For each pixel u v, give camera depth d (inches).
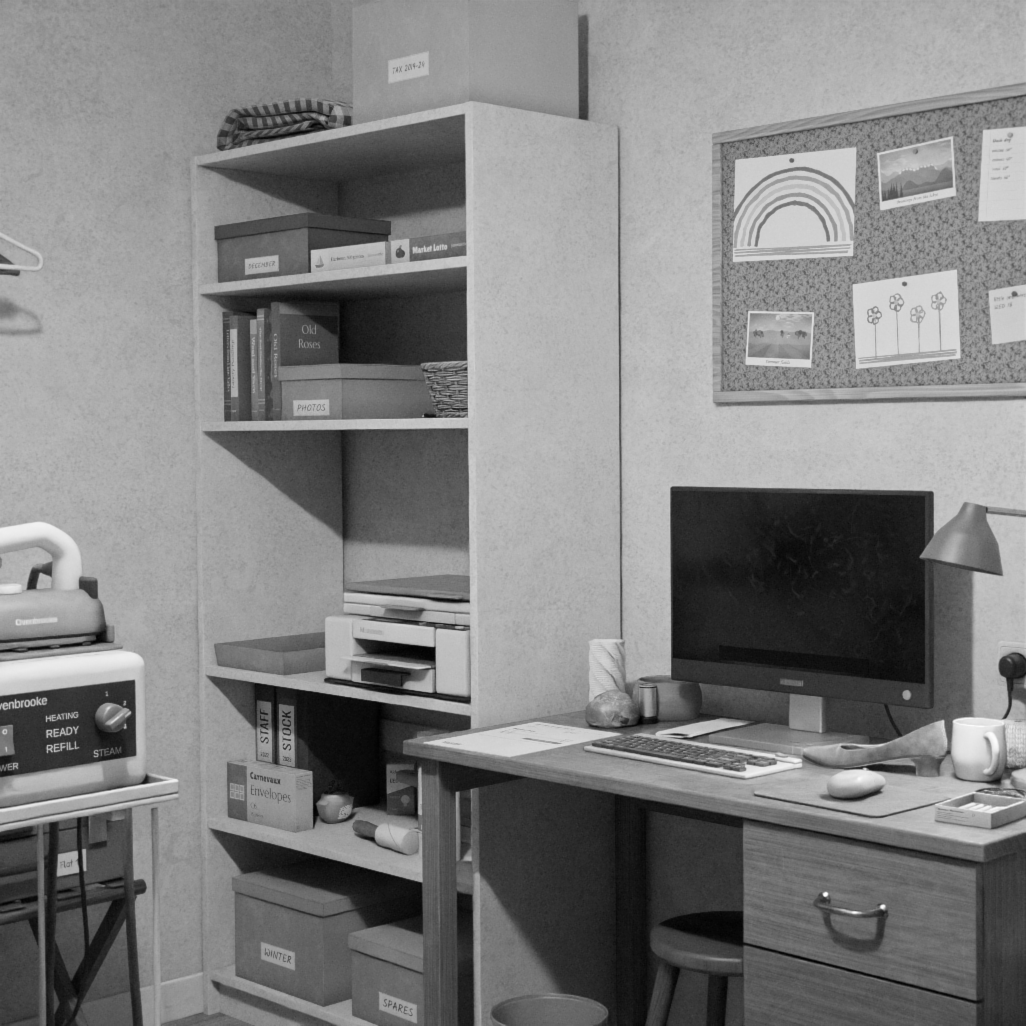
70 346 147.19
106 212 149.27
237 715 158.23
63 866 126.17
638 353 140.28
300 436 162.37
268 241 149.33
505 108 131.40
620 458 142.03
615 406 140.74
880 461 124.77
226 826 154.28
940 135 119.96
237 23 158.12
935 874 95.34
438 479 157.42
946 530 103.77
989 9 117.61
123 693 81.66
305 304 151.90
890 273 123.09
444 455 156.75
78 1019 133.61
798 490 121.88
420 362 157.24
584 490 138.46
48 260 145.59
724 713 135.49
